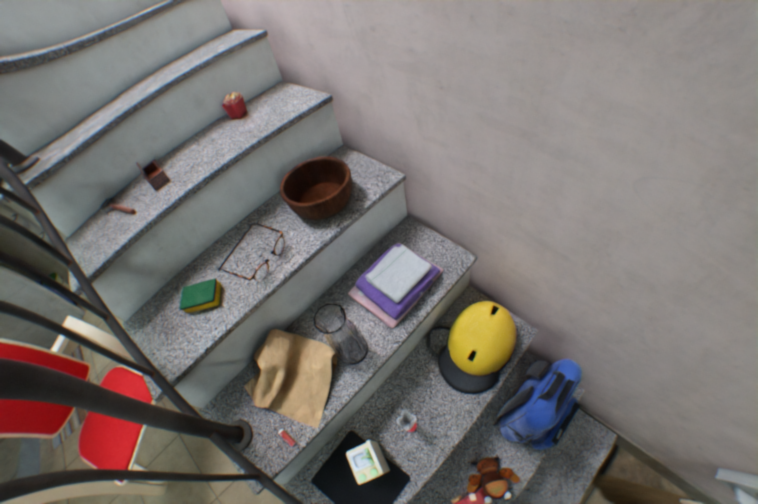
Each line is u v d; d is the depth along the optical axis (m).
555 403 0.649
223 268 0.742
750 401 0.494
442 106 0.638
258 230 0.800
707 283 0.436
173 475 0.347
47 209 0.586
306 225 0.785
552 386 0.636
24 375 0.241
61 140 0.643
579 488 0.893
